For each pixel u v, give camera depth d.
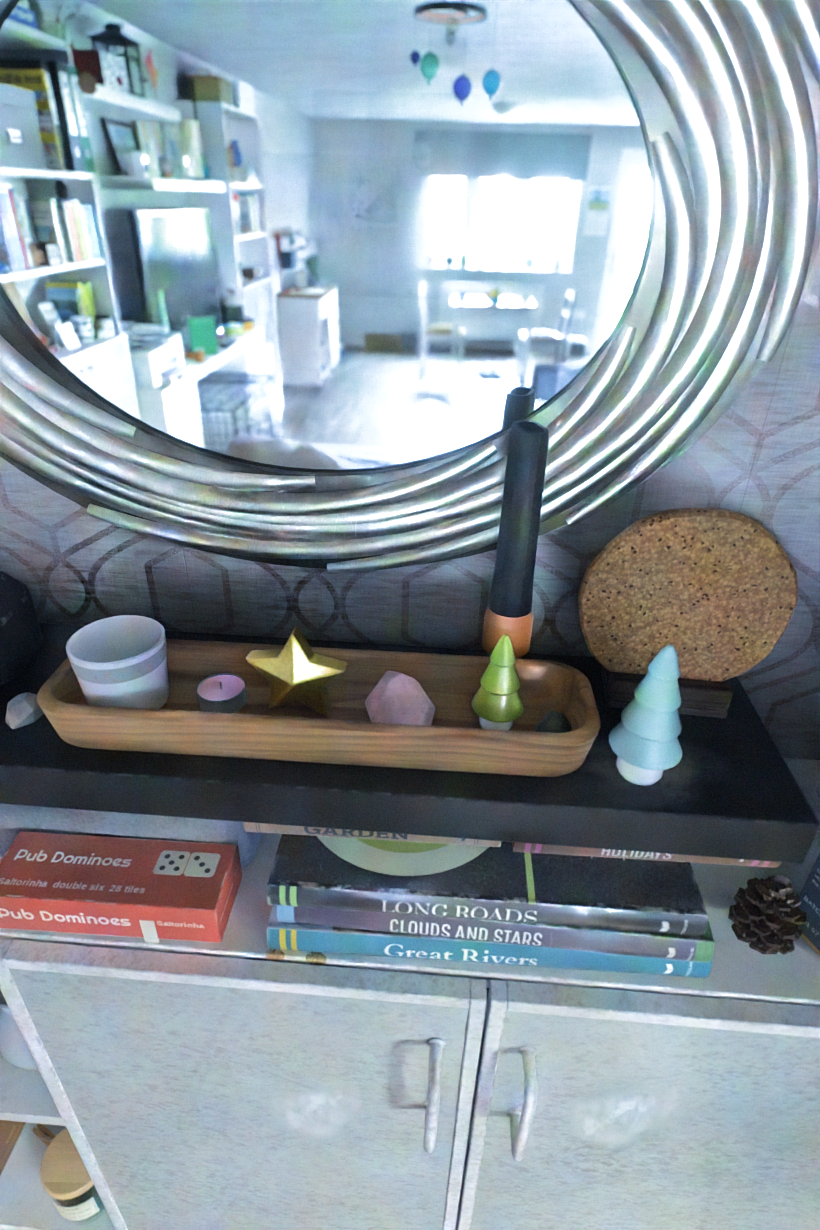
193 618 0.737
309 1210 0.756
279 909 0.535
